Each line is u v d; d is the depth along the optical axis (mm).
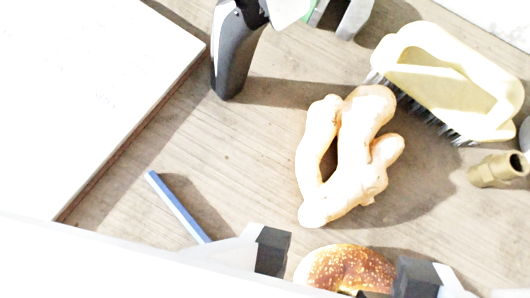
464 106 362
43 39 331
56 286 60
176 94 349
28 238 73
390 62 364
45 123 305
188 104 347
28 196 284
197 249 95
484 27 467
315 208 309
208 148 336
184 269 70
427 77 366
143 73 337
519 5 425
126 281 64
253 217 322
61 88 318
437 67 373
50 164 295
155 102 331
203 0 392
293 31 400
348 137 332
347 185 313
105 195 305
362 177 317
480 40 447
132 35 349
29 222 80
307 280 293
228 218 318
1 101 305
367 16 396
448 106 358
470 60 320
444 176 372
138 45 346
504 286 343
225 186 327
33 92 312
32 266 65
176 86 348
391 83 372
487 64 321
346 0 429
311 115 345
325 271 294
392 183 358
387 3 439
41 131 303
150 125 333
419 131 385
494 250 354
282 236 115
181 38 358
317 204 310
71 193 290
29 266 64
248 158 340
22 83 313
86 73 327
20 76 315
